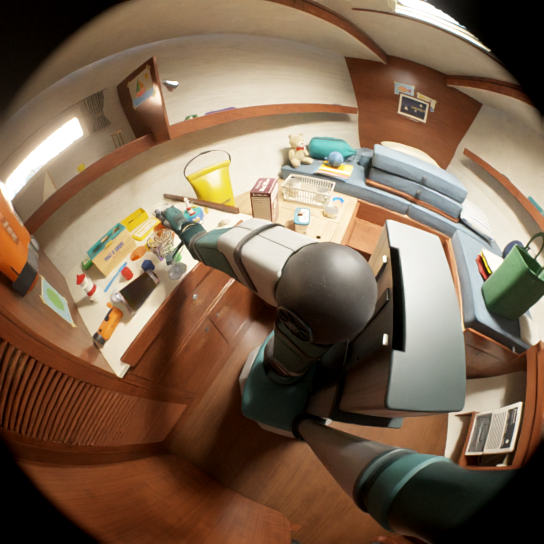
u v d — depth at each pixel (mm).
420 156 1123
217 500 465
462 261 727
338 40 601
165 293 562
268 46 713
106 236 612
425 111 1039
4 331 92
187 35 406
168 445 754
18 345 123
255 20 370
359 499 53
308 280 146
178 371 689
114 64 311
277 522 406
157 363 560
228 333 1005
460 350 118
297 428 421
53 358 210
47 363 192
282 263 176
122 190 767
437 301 153
